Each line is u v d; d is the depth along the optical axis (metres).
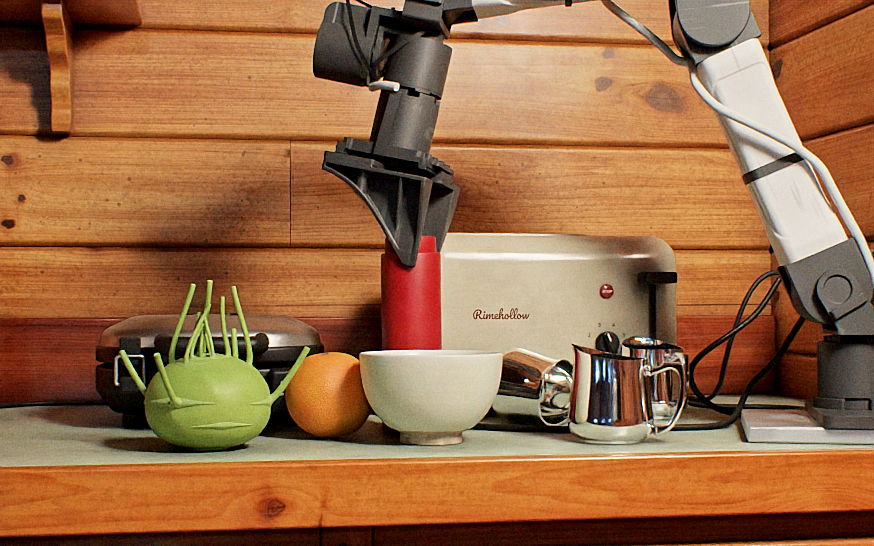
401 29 1.242
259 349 1.204
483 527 1.042
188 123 1.602
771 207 1.178
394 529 1.030
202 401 1.031
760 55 1.176
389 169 1.229
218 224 1.606
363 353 1.108
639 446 1.091
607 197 1.689
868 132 1.471
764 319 1.700
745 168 1.192
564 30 1.685
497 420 1.332
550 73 1.680
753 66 1.178
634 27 1.230
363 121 1.638
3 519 0.947
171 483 0.968
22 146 1.569
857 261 1.160
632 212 1.694
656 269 1.416
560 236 1.420
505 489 1.010
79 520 0.956
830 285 1.156
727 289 1.714
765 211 1.185
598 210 1.687
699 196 1.710
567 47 1.685
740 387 1.693
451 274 1.379
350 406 1.134
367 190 1.205
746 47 1.175
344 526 0.990
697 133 1.711
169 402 1.035
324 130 1.630
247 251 1.612
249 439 1.066
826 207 1.171
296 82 1.625
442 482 1.001
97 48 1.586
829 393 1.173
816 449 1.066
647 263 1.415
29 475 0.951
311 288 1.623
